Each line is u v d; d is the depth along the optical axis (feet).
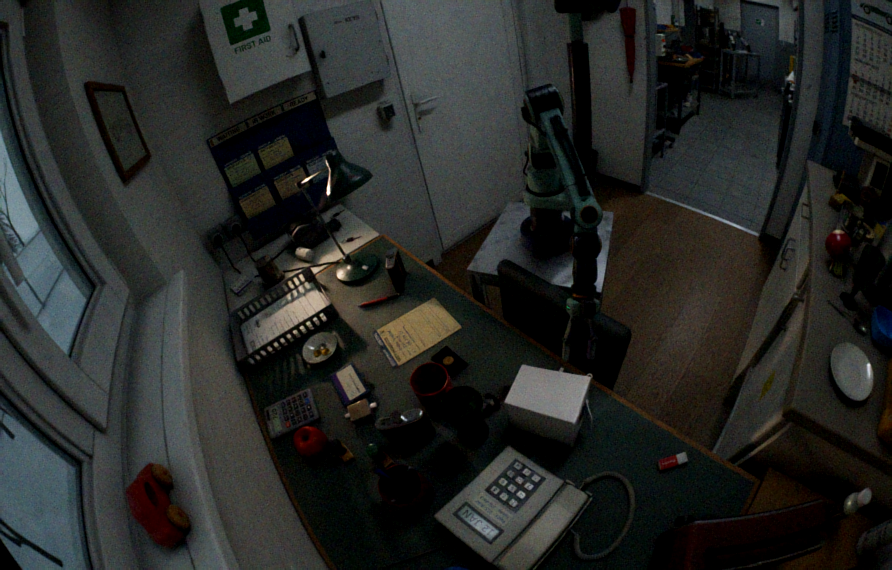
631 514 1.315
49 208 0.967
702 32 15.504
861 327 1.134
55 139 1.049
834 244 1.545
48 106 0.909
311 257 4.038
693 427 3.430
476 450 1.921
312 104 4.423
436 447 1.979
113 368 1.149
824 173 2.681
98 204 1.488
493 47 6.382
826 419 0.893
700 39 14.714
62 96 0.986
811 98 3.531
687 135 10.932
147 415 1.055
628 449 1.688
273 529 1.216
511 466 1.702
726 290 5.103
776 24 13.129
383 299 3.214
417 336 2.808
